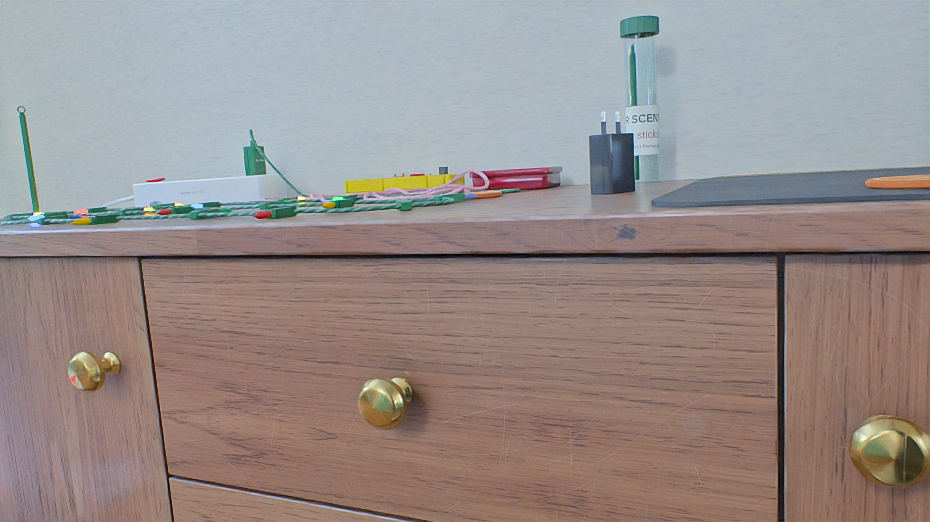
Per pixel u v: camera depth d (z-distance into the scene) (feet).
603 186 1.805
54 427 2.017
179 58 3.427
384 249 1.392
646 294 1.233
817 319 1.123
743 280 1.161
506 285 1.345
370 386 1.397
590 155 1.823
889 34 2.185
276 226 1.500
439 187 2.343
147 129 3.590
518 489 1.402
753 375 1.178
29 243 1.861
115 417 1.895
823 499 1.160
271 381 1.637
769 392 1.171
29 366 2.023
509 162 2.783
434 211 1.551
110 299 1.831
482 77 2.777
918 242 1.007
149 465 1.866
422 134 2.927
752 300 1.160
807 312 1.128
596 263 1.263
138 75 3.559
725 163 2.444
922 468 1.001
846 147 2.281
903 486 1.022
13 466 2.133
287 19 3.125
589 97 2.610
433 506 1.496
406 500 1.524
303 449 1.627
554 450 1.355
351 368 1.533
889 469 1.017
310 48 3.097
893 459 1.010
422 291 1.426
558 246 1.237
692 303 1.202
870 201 1.086
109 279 1.821
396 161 3.000
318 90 3.113
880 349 1.091
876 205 1.026
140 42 3.520
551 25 2.629
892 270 1.068
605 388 1.292
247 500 1.730
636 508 1.302
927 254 1.047
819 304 1.118
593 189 1.831
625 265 1.241
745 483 1.210
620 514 1.317
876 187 1.220
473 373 1.405
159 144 3.570
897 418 1.023
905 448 1.005
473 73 2.790
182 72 3.432
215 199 3.096
